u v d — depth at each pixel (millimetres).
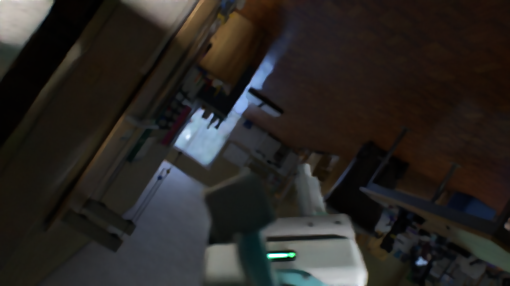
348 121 4070
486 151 2504
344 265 174
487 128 2182
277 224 207
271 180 12092
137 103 2000
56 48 5137
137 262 3946
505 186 2915
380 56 2167
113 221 2383
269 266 138
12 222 1751
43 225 1915
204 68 3024
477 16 1390
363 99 3072
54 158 1766
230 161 12171
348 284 171
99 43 1777
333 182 6763
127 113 1935
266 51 3517
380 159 4260
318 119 4979
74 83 1768
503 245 1627
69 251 3046
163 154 5214
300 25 2464
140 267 3882
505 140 2186
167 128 3512
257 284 140
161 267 4200
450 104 2185
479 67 1676
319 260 178
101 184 2405
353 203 4143
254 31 3026
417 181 4738
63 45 5458
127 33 1792
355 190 4172
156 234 5082
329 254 181
